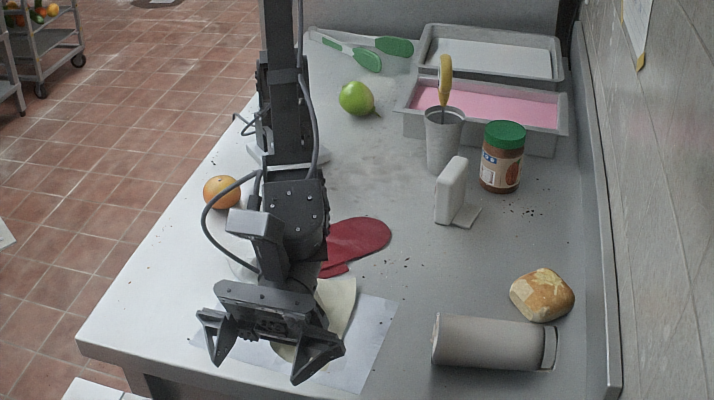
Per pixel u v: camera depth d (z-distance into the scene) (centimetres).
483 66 143.6
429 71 138.1
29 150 299.4
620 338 71.7
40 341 200.2
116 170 282.9
